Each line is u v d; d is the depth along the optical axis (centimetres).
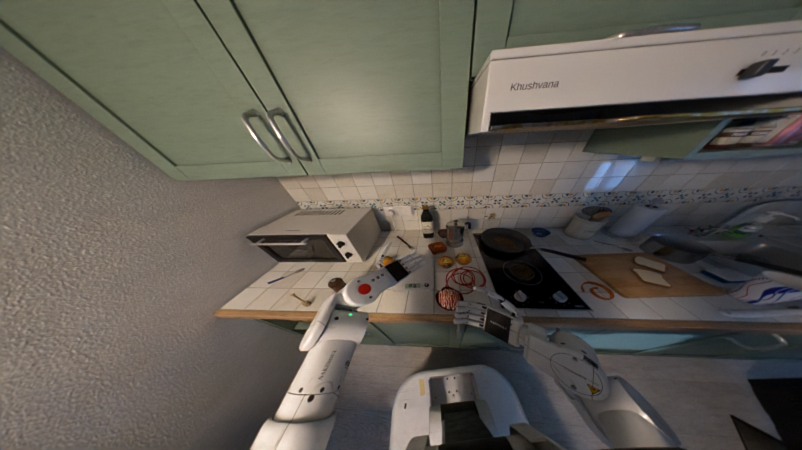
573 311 49.4
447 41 26.4
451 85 30.2
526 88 22.7
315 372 23.5
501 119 56.5
